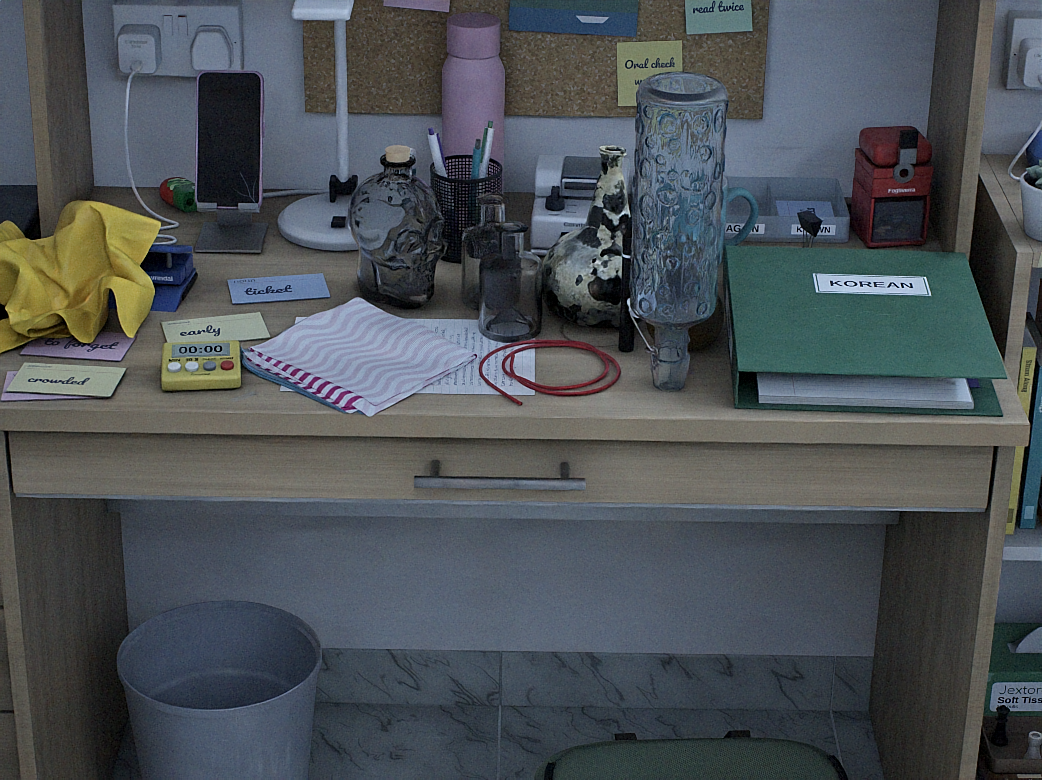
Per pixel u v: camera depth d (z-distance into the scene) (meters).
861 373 2.250
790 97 2.745
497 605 3.058
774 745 2.845
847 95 2.743
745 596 3.048
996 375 2.249
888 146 2.594
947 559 2.558
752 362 2.268
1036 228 2.507
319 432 2.263
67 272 2.421
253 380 2.317
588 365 2.358
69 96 2.628
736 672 3.092
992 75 2.730
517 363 2.358
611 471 2.316
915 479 2.317
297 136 2.773
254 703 2.878
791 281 2.449
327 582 3.045
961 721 2.462
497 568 3.033
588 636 3.077
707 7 2.676
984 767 2.844
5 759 2.561
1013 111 2.750
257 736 2.664
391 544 3.018
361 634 3.079
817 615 3.060
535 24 2.686
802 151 2.775
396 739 3.047
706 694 3.107
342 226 2.627
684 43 2.698
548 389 2.304
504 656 3.084
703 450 2.304
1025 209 2.512
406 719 3.089
